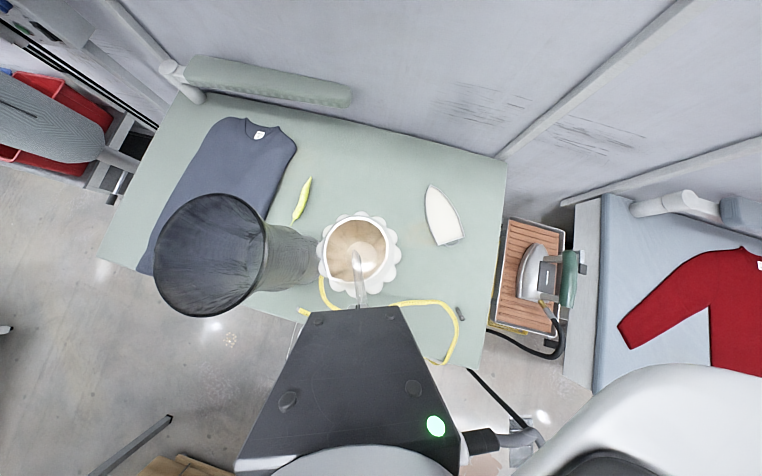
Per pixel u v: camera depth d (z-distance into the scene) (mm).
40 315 1267
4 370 1194
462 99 538
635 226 639
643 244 628
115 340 1254
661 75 350
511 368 1281
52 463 1105
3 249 1344
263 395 1222
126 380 1211
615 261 615
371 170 652
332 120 684
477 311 579
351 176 647
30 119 487
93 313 1281
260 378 1240
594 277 648
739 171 477
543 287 541
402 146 671
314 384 66
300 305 572
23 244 1355
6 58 833
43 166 848
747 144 390
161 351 1251
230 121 643
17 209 1404
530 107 501
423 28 398
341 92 518
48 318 1265
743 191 530
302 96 523
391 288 586
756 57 283
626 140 503
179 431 1168
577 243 737
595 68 376
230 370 1243
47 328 1253
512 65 419
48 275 1319
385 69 512
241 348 1270
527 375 1274
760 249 635
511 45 383
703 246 632
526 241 626
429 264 601
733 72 310
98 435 1146
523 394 1252
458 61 444
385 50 463
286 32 474
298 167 649
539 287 541
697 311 583
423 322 571
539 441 65
